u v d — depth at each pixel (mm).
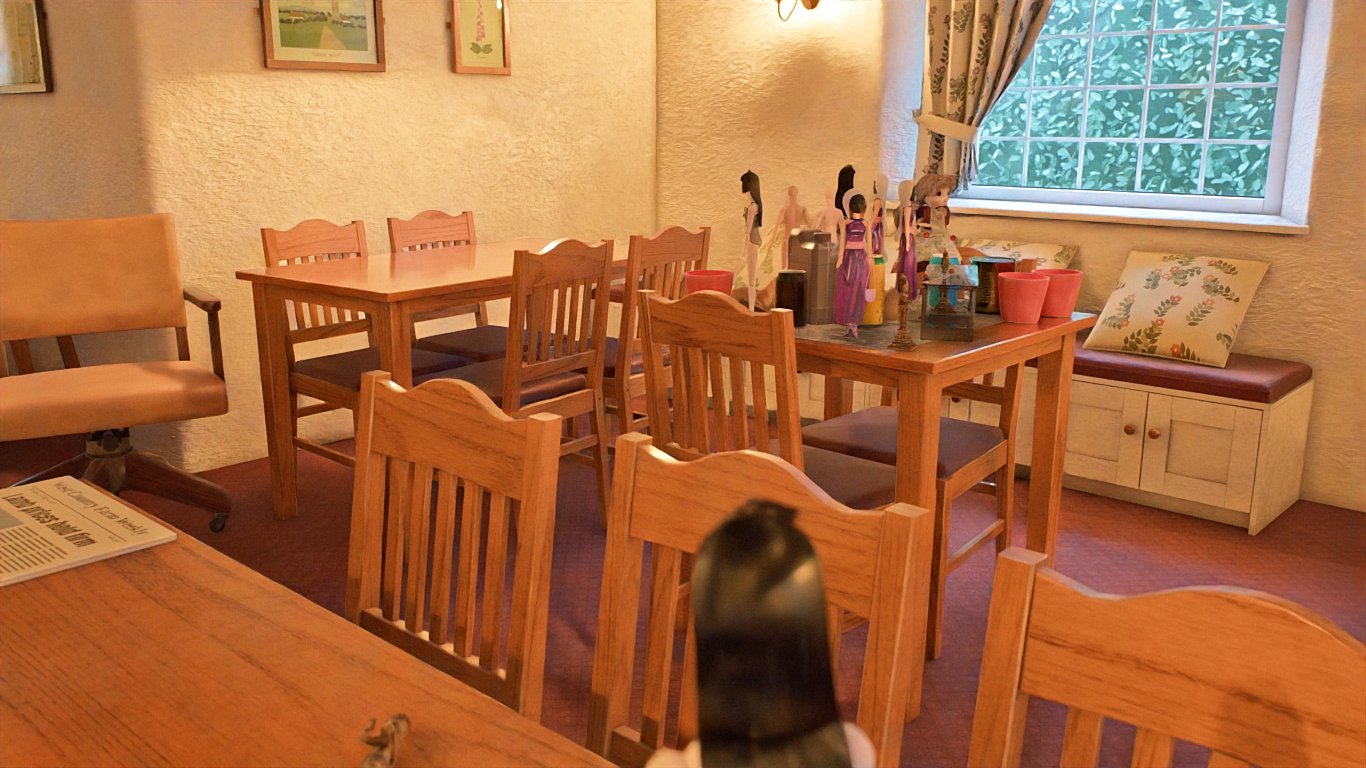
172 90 3574
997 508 2800
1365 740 706
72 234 3295
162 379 3120
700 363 2136
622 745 1194
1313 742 726
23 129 4208
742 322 2018
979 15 4067
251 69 3750
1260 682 745
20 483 3237
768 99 4715
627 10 4926
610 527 1189
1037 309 2408
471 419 1330
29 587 1051
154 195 3591
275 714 829
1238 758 762
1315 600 2827
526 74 4583
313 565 3038
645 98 5090
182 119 3610
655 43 5078
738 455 1072
